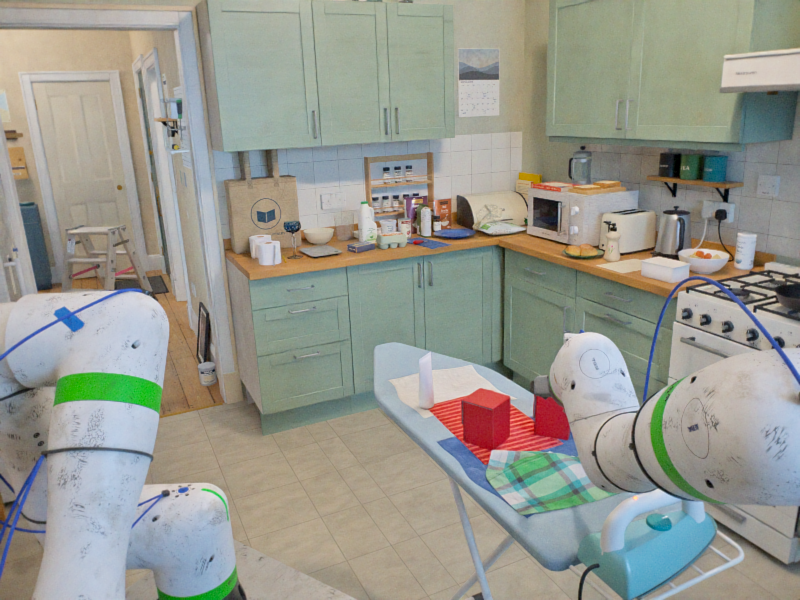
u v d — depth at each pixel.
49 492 0.725
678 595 2.167
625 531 1.063
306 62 3.157
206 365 3.992
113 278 5.193
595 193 3.173
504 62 4.001
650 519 1.080
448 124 3.580
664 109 2.754
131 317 0.799
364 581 2.289
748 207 2.802
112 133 6.557
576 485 1.270
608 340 0.934
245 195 3.320
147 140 6.411
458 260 3.533
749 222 2.810
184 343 4.752
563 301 3.164
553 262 3.186
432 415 1.611
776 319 2.165
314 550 2.461
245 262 3.201
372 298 3.358
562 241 3.316
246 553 1.284
